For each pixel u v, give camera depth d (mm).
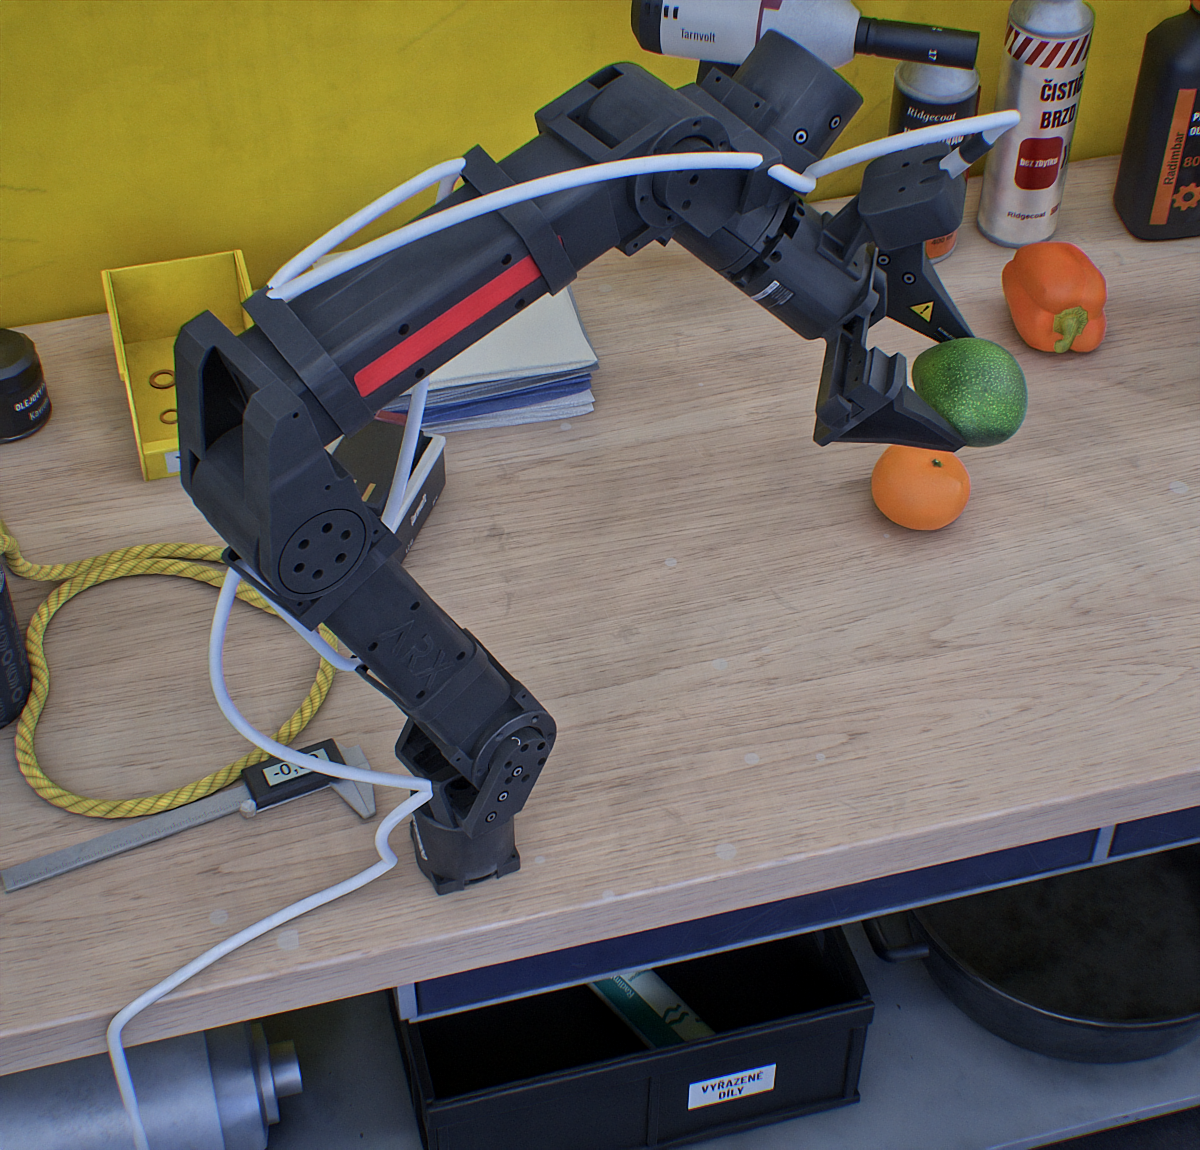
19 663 1366
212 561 1488
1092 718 1391
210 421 1027
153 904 1277
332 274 964
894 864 1339
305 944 1257
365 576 1055
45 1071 1828
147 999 1223
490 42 1631
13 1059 1228
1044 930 2118
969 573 1487
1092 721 1389
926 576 1484
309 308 983
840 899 1458
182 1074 1835
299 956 1251
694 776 1352
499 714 1208
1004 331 1683
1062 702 1401
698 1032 1958
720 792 1343
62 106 1569
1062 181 1731
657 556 1496
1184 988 2070
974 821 1331
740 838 1317
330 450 1497
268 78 1600
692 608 1460
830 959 1939
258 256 1706
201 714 1386
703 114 1018
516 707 1214
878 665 1423
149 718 1383
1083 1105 1982
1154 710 1397
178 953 1252
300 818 1325
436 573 1481
